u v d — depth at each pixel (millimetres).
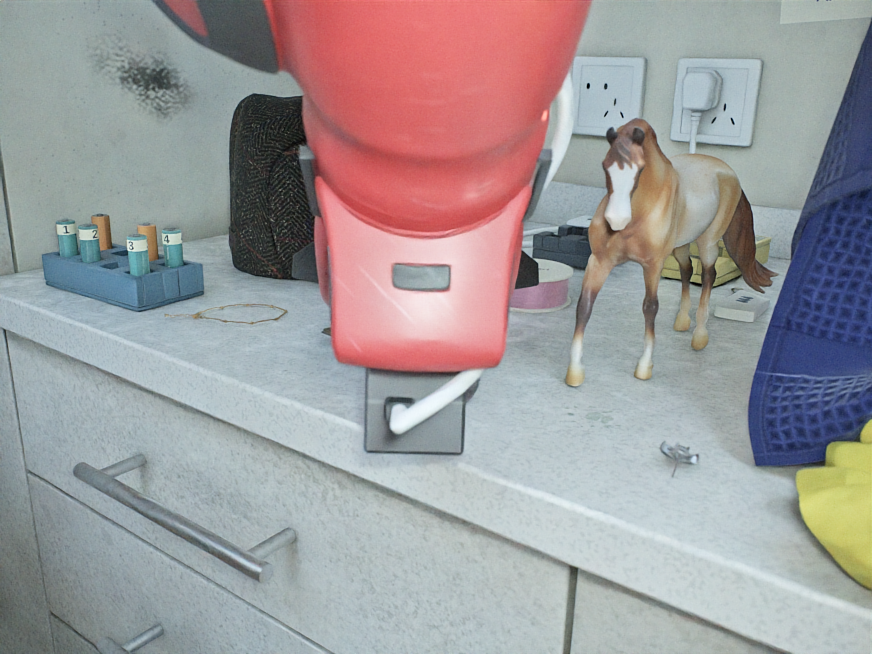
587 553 339
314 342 529
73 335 564
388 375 329
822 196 338
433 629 445
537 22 187
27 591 796
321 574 496
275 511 509
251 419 460
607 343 540
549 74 213
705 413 432
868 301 373
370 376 328
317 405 431
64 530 708
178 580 606
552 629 393
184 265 615
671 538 315
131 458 586
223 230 857
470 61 190
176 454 565
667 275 708
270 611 540
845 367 369
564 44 206
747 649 332
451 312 286
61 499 697
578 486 353
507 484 357
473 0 173
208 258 749
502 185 268
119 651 608
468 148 228
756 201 813
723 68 794
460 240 286
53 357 643
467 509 375
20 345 675
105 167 733
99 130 721
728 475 365
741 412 434
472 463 371
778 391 373
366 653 487
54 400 660
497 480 360
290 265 671
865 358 370
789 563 300
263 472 507
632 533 323
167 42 758
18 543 780
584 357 512
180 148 793
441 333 286
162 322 562
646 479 360
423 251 285
